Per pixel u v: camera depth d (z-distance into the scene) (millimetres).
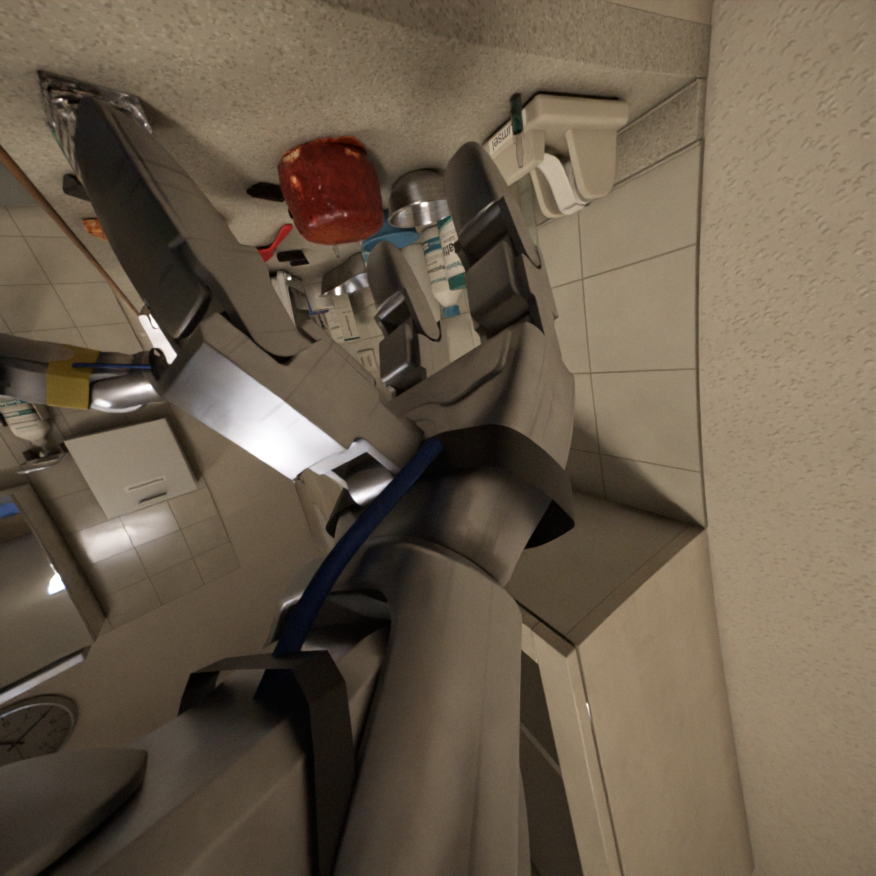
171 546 1766
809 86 384
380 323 191
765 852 705
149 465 1590
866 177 373
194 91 267
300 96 286
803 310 423
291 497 2022
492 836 59
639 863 519
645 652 502
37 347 396
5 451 1491
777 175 411
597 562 538
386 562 72
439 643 65
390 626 69
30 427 1446
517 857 66
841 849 602
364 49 258
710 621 598
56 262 1508
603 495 694
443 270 685
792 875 681
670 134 453
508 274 131
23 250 1469
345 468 108
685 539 553
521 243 141
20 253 1466
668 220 483
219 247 79
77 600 1524
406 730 57
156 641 1795
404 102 317
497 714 66
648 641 505
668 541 554
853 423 423
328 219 356
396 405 143
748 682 613
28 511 1445
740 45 411
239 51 243
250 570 1958
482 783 60
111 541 1661
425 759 56
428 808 54
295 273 807
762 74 404
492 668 69
